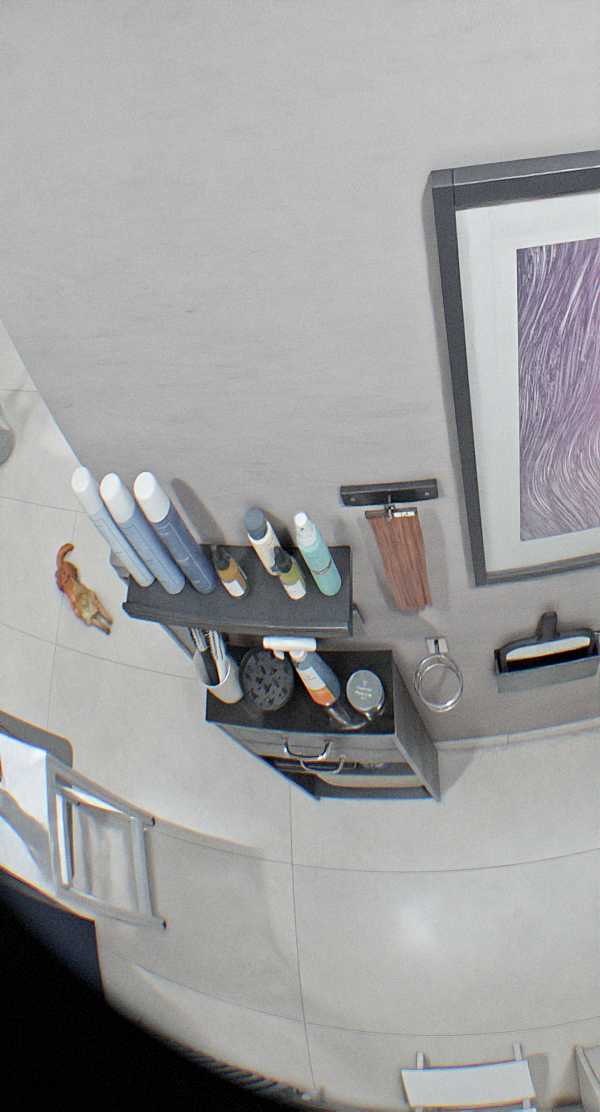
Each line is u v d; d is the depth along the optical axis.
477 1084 0.762
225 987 1.024
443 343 0.784
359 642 1.247
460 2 0.575
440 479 0.930
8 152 0.579
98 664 1.868
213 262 0.688
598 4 0.589
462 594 1.145
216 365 0.770
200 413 0.816
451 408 0.848
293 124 0.616
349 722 1.121
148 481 0.800
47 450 2.552
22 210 0.619
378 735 1.110
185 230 0.662
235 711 1.111
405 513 0.916
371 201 0.671
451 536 1.022
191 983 0.988
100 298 0.698
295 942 1.240
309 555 0.872
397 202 0.675
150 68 0.564
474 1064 0.920
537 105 0.636
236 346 0.756
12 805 0.856
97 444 0.845
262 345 0.759
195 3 0.540
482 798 1.681
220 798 1.598
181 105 0.589
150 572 0.925
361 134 0.631
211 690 1.073
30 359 0.743
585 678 1.531
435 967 1.225
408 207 0.680
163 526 0.815
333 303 0.735
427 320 0.762
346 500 0.920
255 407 0.816
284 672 1.140
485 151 0.656
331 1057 0.887
